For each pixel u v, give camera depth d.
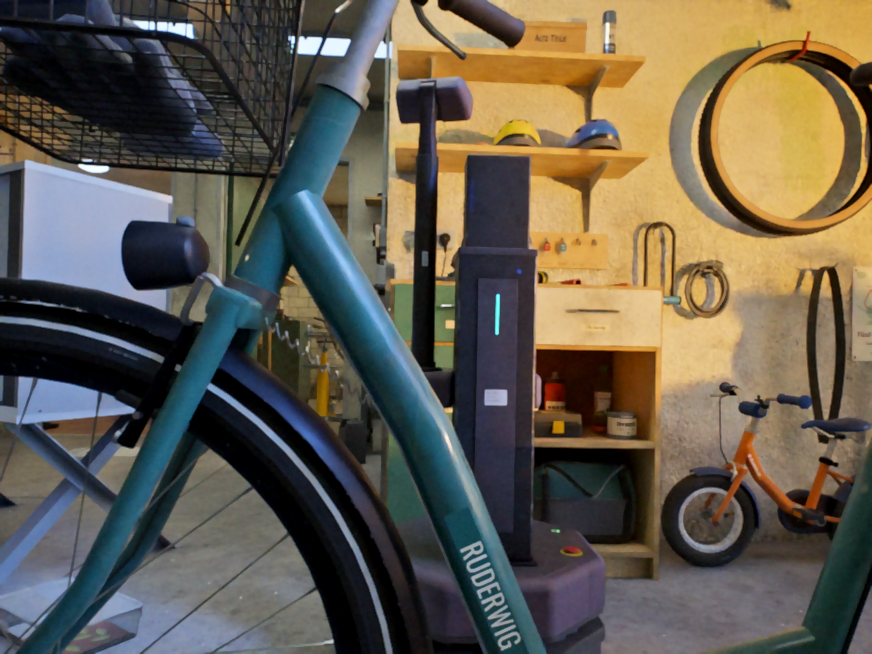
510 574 0.537
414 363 0.537
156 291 2.055
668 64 2.377
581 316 1.915
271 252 0.522
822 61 2.331
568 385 2.328
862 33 2.424
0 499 2.638
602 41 2.252
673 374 2.360
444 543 0.531
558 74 2.254
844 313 2.404
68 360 0.518
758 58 2.262
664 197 2.369
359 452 3.640
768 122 2.398
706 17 2.389
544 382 2.323
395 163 2.219
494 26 0.820
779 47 2.263
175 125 0.553
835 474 2.078
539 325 1.907
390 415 0.526
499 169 1.340
